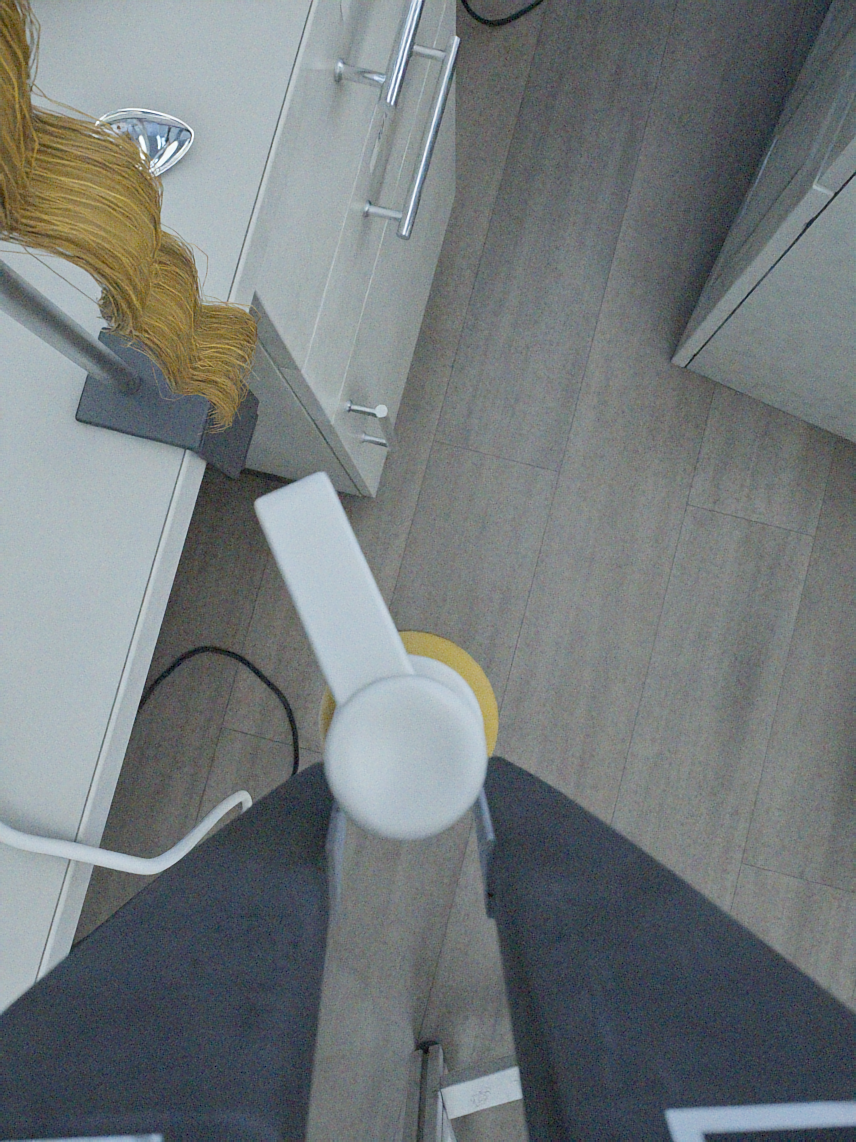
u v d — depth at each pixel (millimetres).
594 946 104
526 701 1253
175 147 417
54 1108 81
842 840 1235
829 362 1077
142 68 426
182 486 413
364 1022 1220
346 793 122
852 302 929
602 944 105
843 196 776
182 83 425
